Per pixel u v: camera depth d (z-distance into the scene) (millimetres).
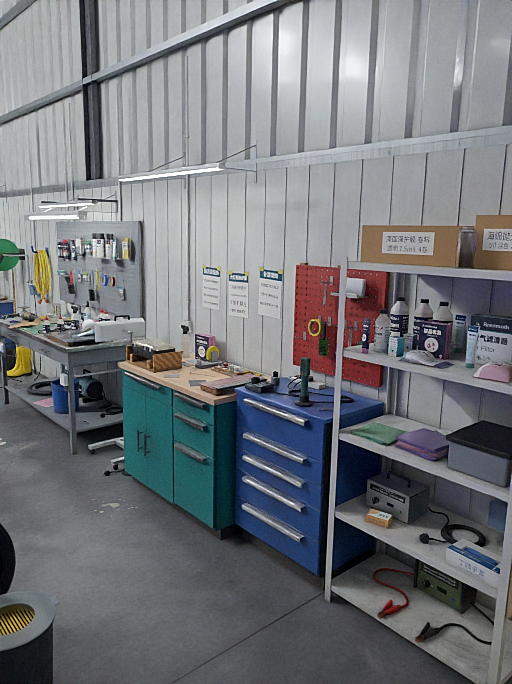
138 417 3828
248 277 3699
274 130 3498
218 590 2869
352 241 3009
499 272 1954
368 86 2918
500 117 2421
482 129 2402
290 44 3290
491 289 2458
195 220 4082
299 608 2744
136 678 2295
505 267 2044
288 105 3358
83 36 5123
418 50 2706
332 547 2729
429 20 2617
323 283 3138
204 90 3983
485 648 2363
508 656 2321
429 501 2826
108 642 2492
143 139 4641
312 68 3184
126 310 4940
